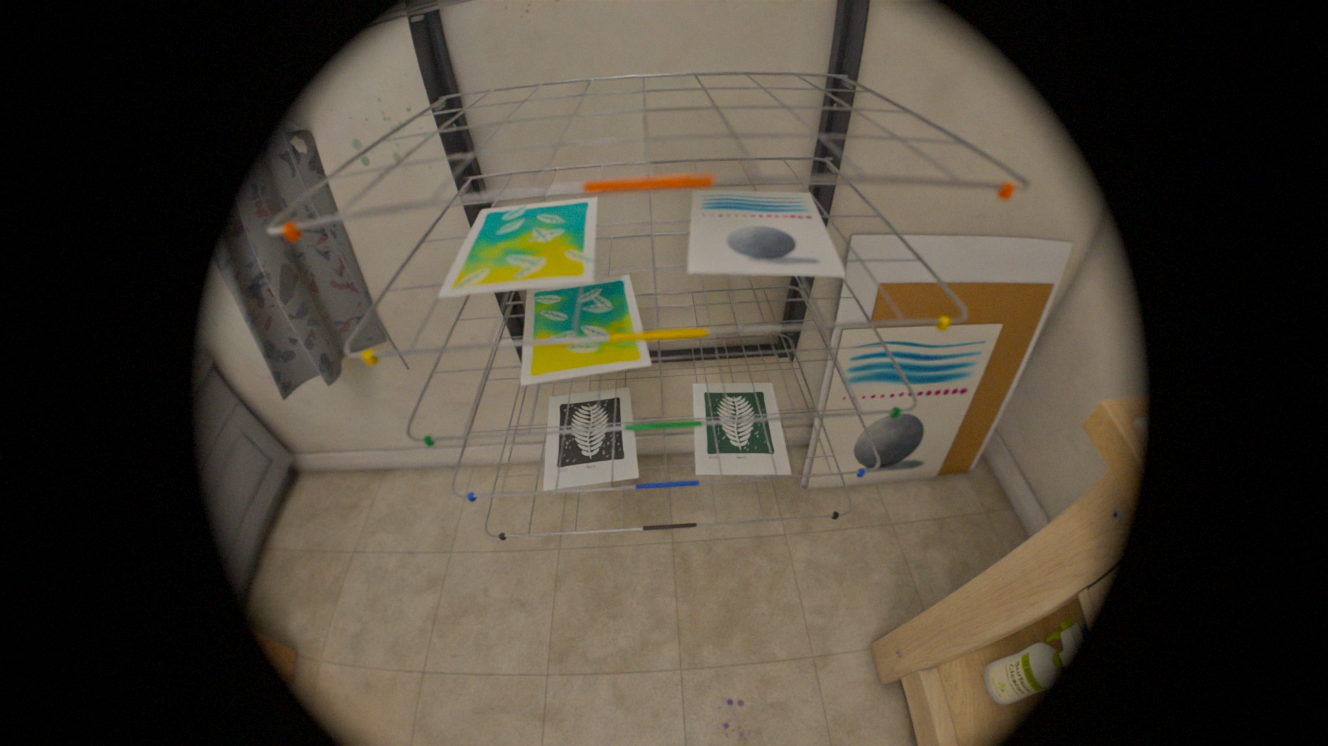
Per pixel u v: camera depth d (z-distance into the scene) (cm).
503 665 90.4
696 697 85.7
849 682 86.0
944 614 63.7
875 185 71.7
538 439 121.7
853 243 79.5
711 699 85.4
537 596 101.3
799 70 57.9
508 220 49.3
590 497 119.8
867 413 43.1
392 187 66.6
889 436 109.2
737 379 107.5
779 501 117.2
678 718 83.0
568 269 40.9
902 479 119.8
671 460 127.5
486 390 105.3
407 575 104.6
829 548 107.5
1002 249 80.7
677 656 91.6
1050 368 98.1
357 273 77.3
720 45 55.2
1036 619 45.8
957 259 81.9
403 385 102.2
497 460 126.8
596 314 55.7
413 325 88.8
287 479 122.1
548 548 109.8
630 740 80.3
